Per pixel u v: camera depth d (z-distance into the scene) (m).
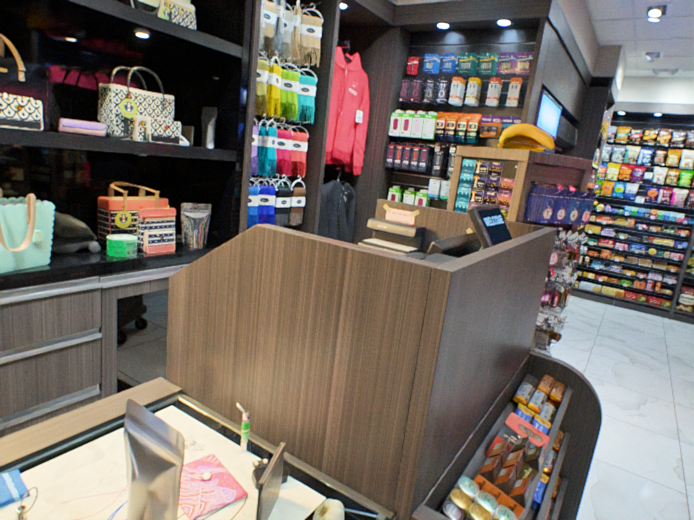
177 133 2.034
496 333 0.960
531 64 2.807
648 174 5.684
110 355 1.951
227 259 0.865
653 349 4.490
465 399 0.854
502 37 2.990
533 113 2.920
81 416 0.856
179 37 1.916
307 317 0.775
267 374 0.845
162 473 0.547
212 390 0.939
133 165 2.302
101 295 1.861
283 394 0.829
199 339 0.941
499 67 2.911
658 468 2.552
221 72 2.302
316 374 0.780
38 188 1.965
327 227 3.167
